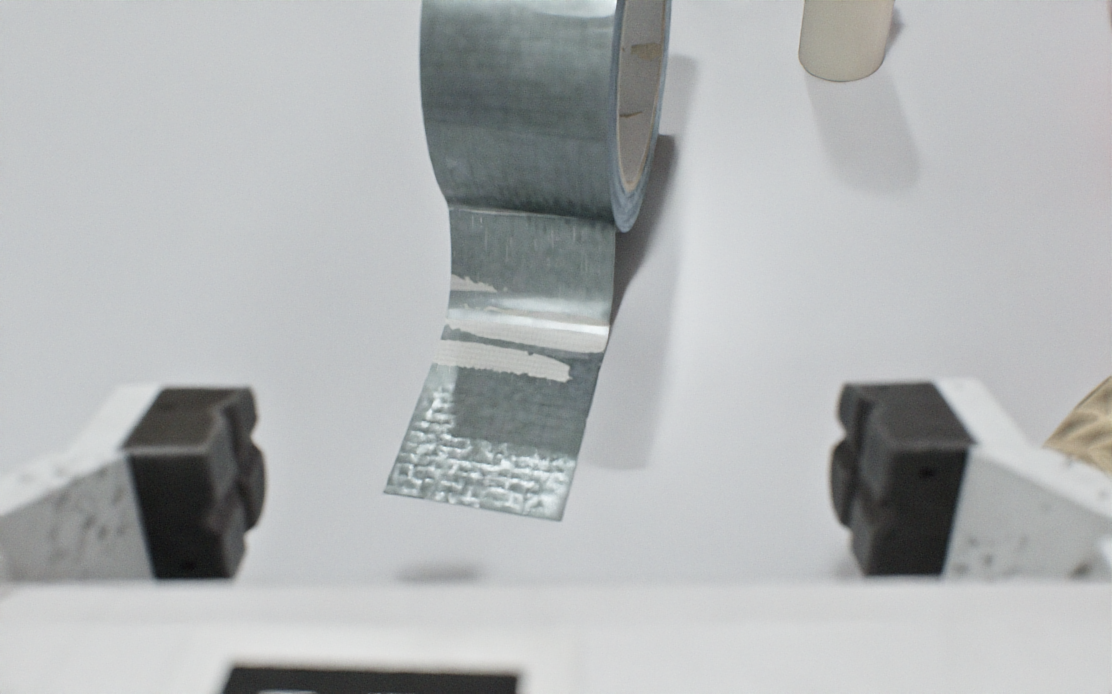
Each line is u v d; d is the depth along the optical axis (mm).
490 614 67
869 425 108
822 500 203
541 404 223
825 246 243
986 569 104
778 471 208
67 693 61
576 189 212
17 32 336
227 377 238
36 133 302
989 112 265
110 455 102
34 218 279
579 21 193
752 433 214
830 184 255
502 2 196
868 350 223
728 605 68
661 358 228
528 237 229
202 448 103
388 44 310
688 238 249
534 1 194
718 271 242
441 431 222
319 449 223
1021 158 254
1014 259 235
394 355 236
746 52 290
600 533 203
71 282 262
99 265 265
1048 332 221
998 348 220
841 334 227
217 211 273
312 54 311
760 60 287
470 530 207
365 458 220
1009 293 229
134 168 287
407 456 219
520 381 228
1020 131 260
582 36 193
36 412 237
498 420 222
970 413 108
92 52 324
